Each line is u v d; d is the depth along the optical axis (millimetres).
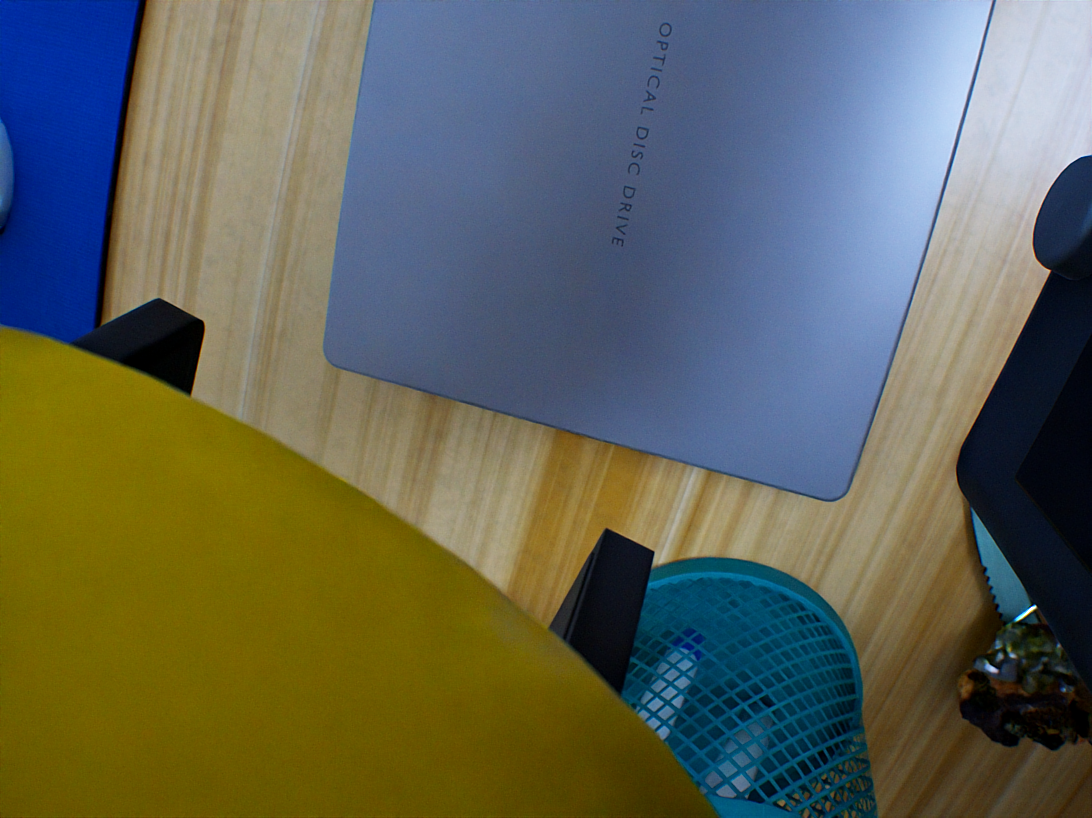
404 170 199
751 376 198
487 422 230
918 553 218
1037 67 178
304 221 223
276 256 227
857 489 216
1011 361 92
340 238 207
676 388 202
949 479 210
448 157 196
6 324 248
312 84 211
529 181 194
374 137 198
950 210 191
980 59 168
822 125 179
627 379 204
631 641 54
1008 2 175
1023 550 76
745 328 195
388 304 210
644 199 191
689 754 246
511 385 210
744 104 180
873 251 184
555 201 195
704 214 189
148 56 217
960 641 223
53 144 226
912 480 212
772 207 186
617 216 193
